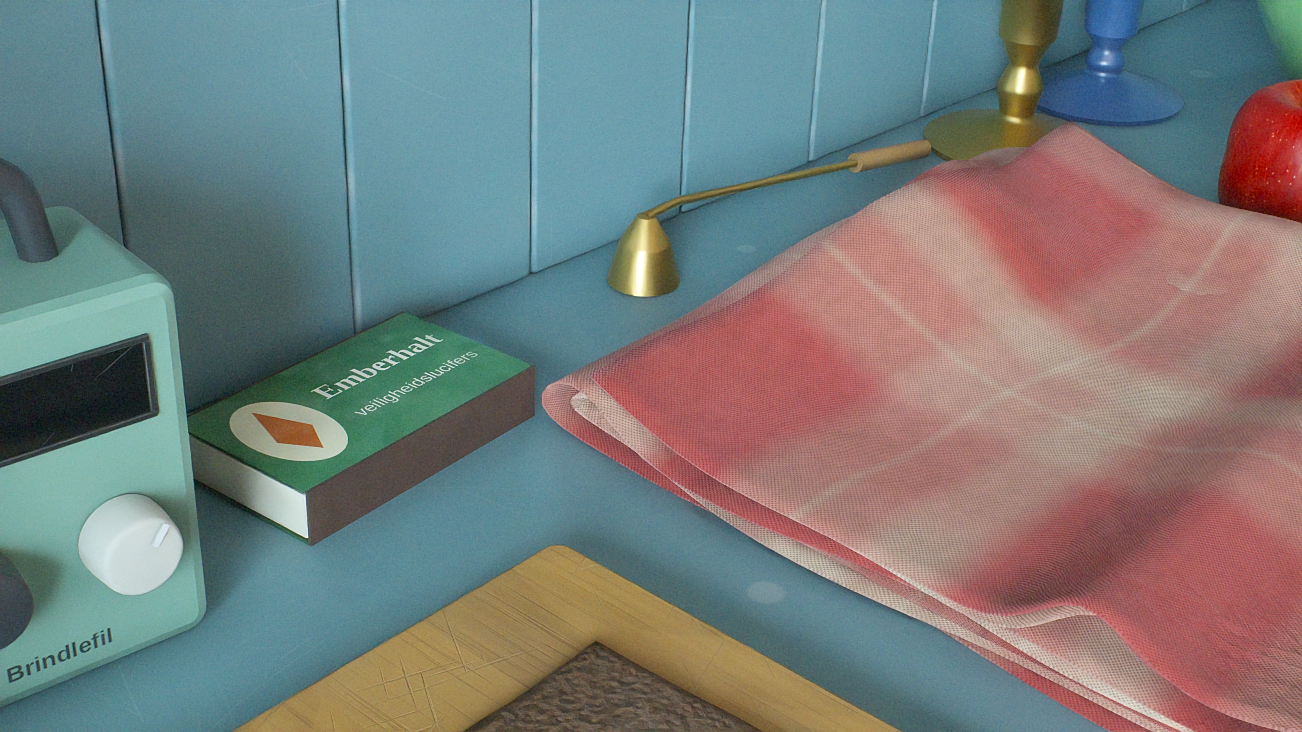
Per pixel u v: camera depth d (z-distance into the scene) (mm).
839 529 570
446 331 669
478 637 511
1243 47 1074
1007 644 537
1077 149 790
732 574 573
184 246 620
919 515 575
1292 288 718
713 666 503
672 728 470
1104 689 515
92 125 576
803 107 863
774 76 836
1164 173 891
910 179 872
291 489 575
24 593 471
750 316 666
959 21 939
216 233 628
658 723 472
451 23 674
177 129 600
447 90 685
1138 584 514
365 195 674
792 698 492
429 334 667
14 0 540
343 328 690
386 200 682
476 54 690
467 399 625
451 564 573
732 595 563
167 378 493
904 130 930
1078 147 792
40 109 560
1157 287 727
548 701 479
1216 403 648
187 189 612
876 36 887
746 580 571
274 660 527
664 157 798
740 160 840
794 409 633
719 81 807
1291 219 791
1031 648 531
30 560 487
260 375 667
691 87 794
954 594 542
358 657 502
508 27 697
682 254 786
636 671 491
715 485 601
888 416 637
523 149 728
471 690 490
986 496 592
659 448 616
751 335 659
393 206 686
